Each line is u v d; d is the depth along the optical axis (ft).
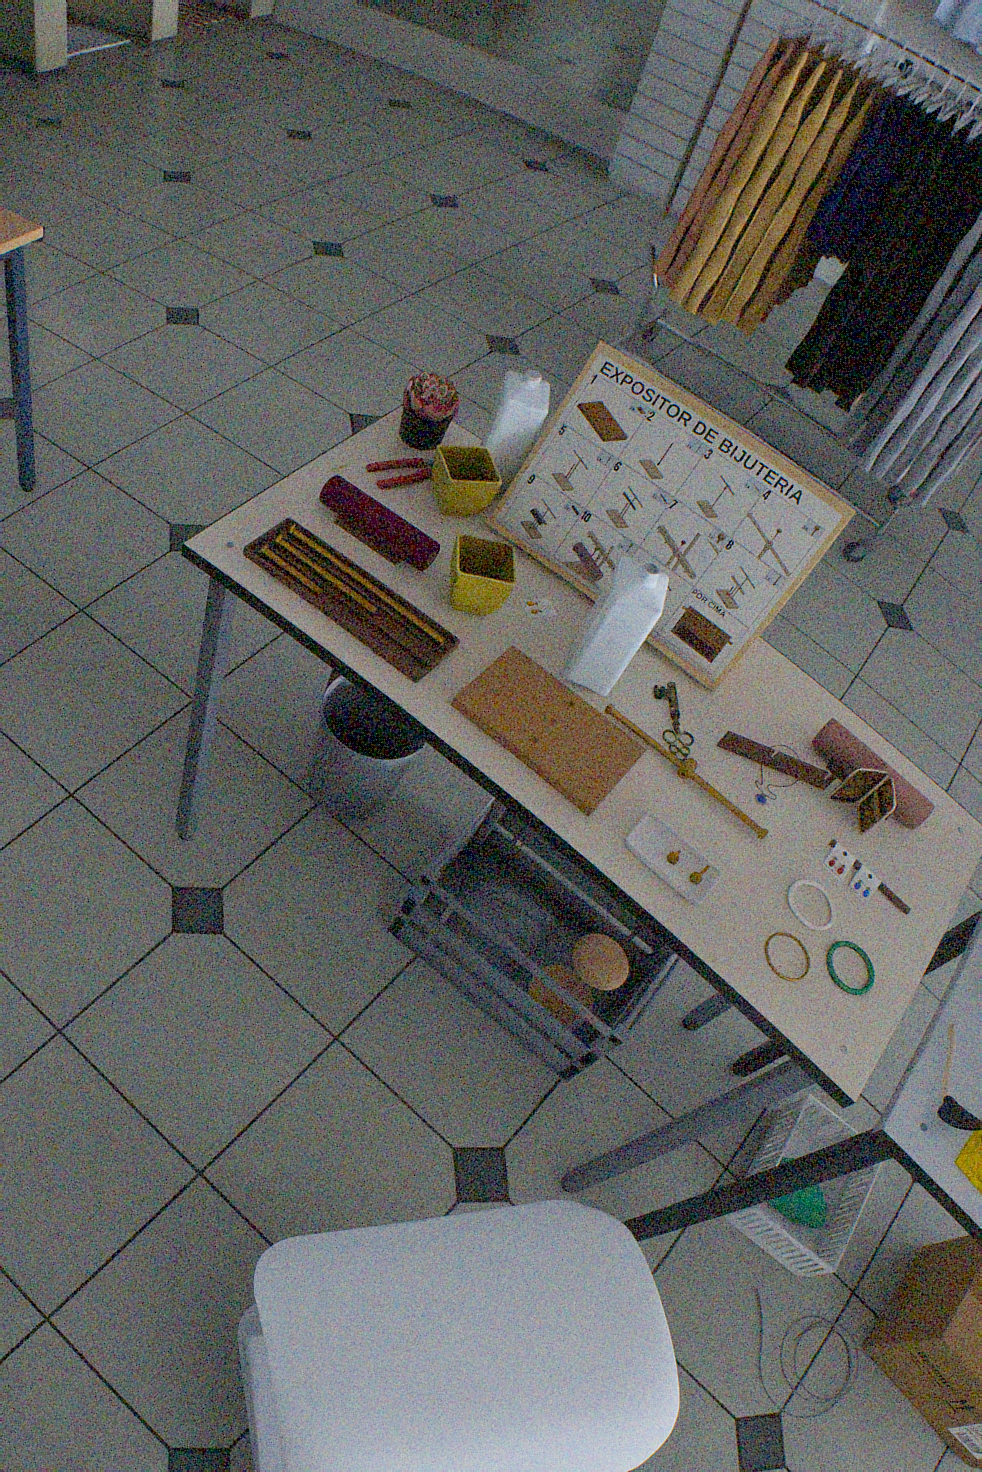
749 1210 5.774
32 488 8.710
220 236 10.859
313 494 4.851
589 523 4.461
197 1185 6.154
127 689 7.756
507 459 4.684
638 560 4.378
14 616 8.063
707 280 7.853
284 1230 6.042
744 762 4.221
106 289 10.247
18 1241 5.988
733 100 10.076
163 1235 6.020
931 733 7.907
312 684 7.822
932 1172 3.408
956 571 8.932
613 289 10.825
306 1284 3.889
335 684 6.722
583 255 11.173
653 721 4.298
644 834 4.024
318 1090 6.425
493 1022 6.640
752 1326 5.758
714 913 3.882
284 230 10.985
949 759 7.787
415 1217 6.080
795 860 4.005
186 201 11.255
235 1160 6.225
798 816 4.105
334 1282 3.886
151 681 7.794
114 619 8.066
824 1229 5.971
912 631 8.464
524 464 4.552
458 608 4.501
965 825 4.128
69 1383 5.640
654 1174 6.195
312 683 7.826
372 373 9.673
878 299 6.938
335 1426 3.549
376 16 13.490
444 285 10.566
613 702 4.335
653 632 4.454
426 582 4.609
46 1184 6.140
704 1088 6.450
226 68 13.520
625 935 6.657
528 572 4.670
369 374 9.662
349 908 6.984
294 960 6.808
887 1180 6.157
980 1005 3.722
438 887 6.109
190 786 6.540
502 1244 3.984
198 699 5.745
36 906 6.945
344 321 10.096
